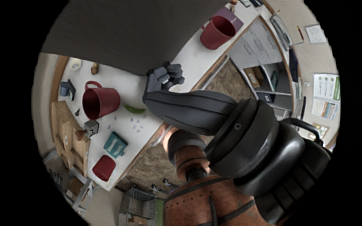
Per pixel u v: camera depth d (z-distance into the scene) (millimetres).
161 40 58
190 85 265
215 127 52
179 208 126
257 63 802
